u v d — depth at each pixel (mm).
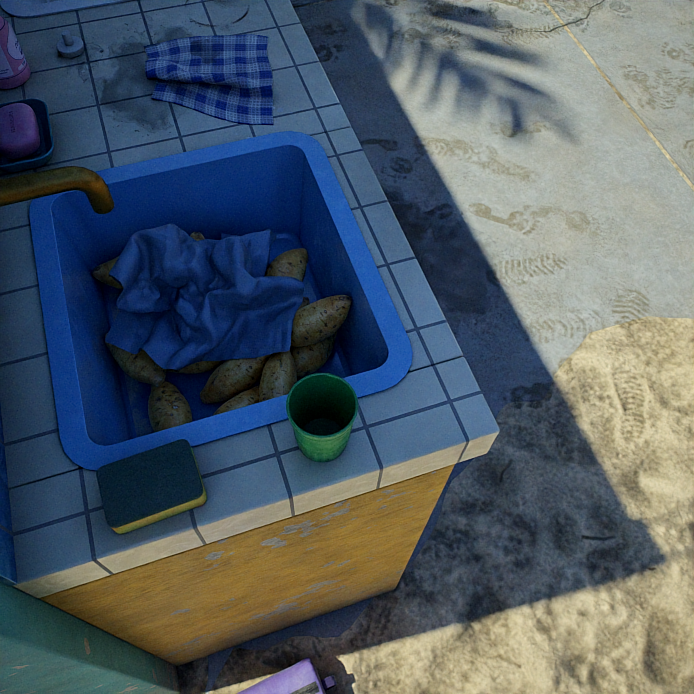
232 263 828
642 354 1763
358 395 746
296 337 876
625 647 1403
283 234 1066
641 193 2052
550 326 1801
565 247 1939
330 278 940
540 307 1832
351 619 1420
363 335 854
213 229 1016
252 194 989
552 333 1791
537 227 1973
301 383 660
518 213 2000
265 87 975
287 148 945
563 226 1979
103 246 974
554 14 2499
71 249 906
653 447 1630
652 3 2542
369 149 2120
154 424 862
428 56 2356
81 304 864
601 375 1728
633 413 1675
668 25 2476
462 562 1483
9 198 620
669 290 1870
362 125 2174
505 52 2376
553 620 1425
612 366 1742
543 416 1667
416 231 1955
